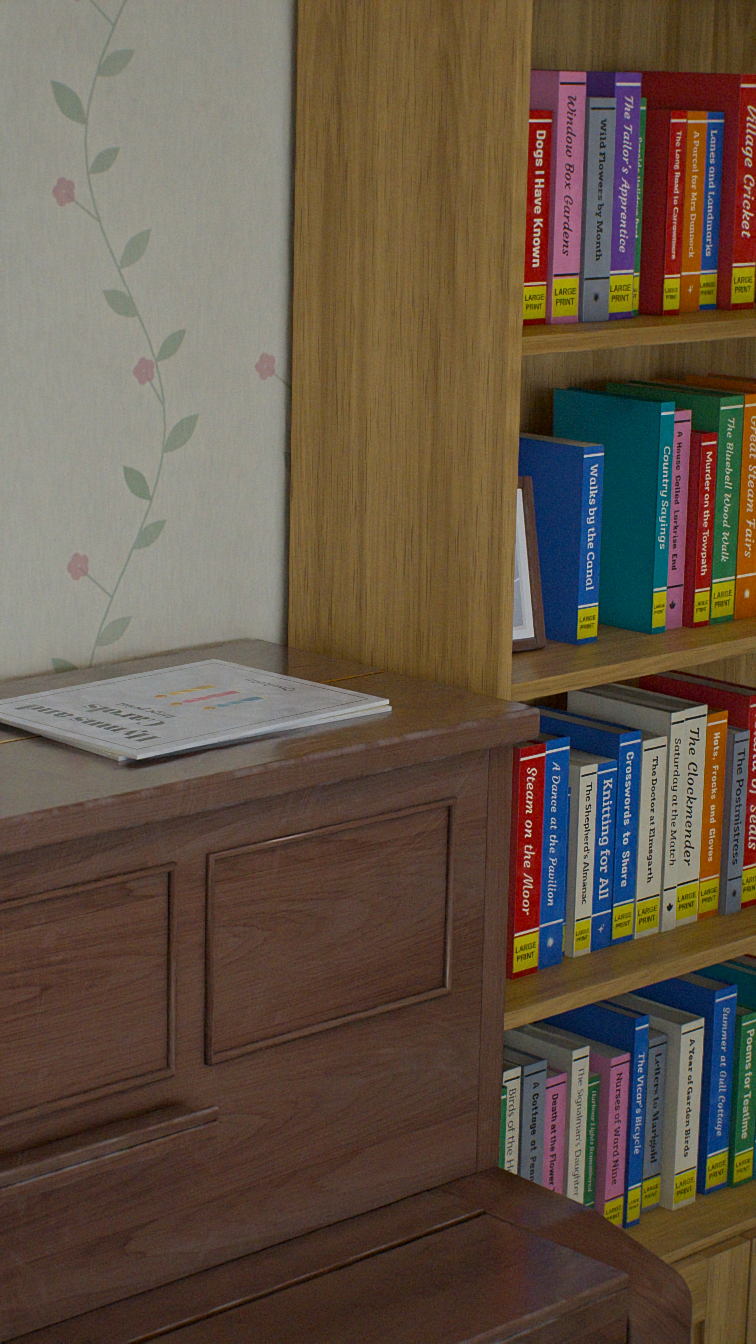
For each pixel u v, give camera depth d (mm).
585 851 2884
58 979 2239
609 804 2900
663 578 2891
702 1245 3013
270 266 2770
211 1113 2307
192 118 2671
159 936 2306
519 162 2542
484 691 2654
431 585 2686
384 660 2747
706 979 3124
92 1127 2290
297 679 2601
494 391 2593
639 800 2932
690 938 2971
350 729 2450
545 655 2785
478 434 2615
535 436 2862
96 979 2267
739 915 3053
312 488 2788
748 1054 3125
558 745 2821
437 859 2519
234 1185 2413
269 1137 2433
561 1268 2431
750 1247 3044
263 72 2722
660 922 2987
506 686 2648
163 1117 2318
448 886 2530
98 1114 2292
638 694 3033
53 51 2548
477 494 2626
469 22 2553
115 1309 2329
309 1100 2459
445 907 2537
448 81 2582
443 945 2544
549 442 2825
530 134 2648
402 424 2685
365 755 2403
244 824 2350
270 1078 2421
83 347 2629
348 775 2393
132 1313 2322
